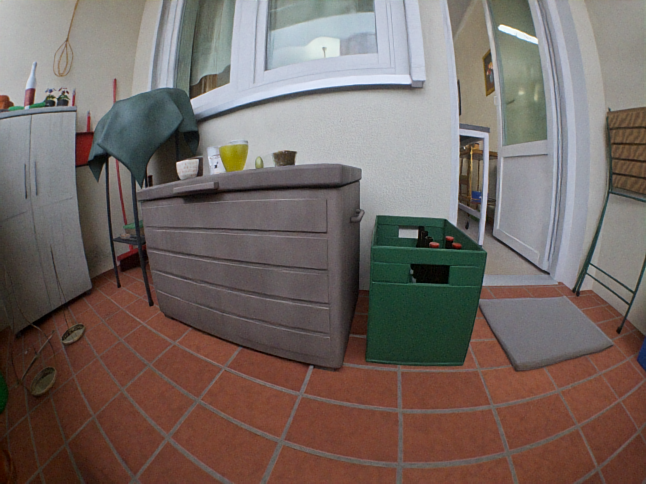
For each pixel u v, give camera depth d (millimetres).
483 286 914
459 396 425
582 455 132
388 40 746
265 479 284
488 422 336
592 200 573
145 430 294
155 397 387
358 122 835
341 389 498
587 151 551
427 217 828
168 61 993
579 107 548
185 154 1075
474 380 457
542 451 210
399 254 495
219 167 695
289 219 473
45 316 427
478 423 343
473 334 625
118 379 384
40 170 366
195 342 619
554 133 746
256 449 339
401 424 392
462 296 476
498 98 1348
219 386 477
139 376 427
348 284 586
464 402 406
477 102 2314
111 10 640
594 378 260
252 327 570
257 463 312
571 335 443
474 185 2681
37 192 363
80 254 675
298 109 879
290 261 494
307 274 491
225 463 297
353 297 713
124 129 586
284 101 885
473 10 1799
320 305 503
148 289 765
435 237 833
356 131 845
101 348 458
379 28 741
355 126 842
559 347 426
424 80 668
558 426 232
